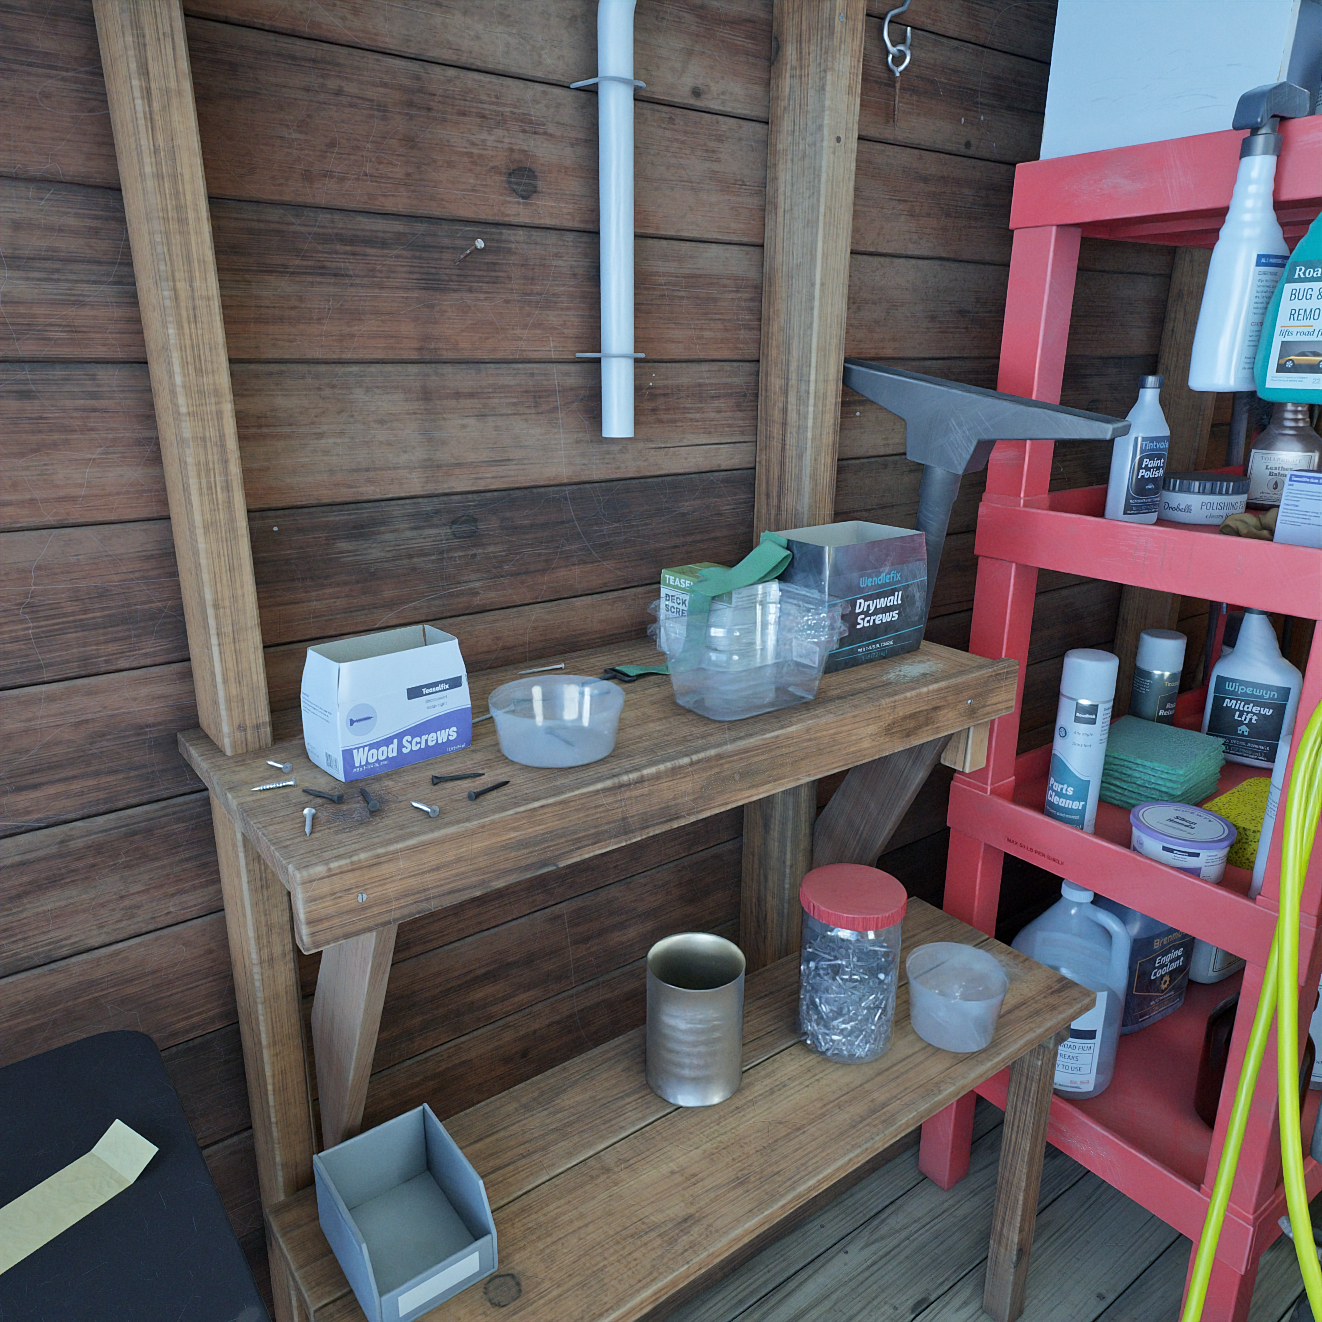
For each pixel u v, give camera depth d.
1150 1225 1.525
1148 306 1.638
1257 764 1.573
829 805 1.275
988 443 1.077
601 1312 0.828
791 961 1.291
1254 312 0.983
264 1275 1.076
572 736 0.874
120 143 0.742
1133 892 1.224
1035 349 1.206
